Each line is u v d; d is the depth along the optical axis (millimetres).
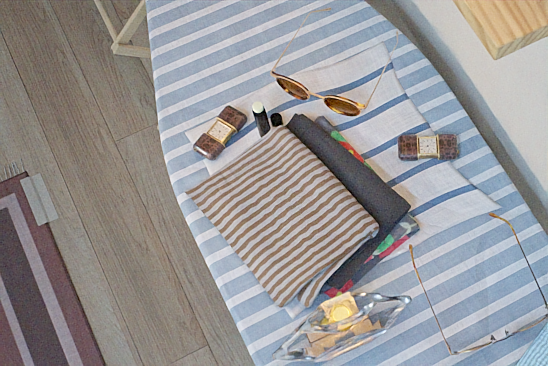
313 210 868
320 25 992
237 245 870
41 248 1786
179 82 957
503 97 918
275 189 879
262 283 854
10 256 1777
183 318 1737
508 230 891
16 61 1981
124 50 1568
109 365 1694
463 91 1032
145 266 1781
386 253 873
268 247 861
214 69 965
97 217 1824
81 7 2047
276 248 859
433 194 906
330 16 998
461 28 938
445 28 986
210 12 997
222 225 877
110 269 1777
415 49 983
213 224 879
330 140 906
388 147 928
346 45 982
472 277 869
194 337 1721
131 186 1856
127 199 1843
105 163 1877
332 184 873
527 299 861
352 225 854
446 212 897
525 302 859
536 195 965
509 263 876
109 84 1960
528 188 978
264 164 900
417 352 836
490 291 863
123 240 1804
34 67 1975
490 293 862
